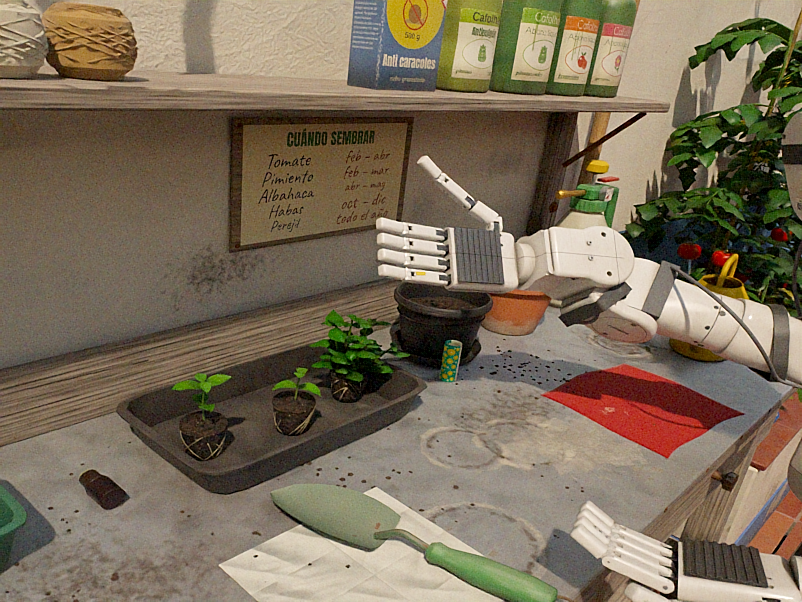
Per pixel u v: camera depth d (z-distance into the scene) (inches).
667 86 69.83
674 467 34.10
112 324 34.64
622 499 31.16
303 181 39.64
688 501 38.38
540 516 29.44
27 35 20.72
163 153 33.21
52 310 32.12
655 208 72.15
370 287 44.63
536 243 32.03
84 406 32.75
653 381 43.27
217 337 37.02
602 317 33.28
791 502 85.24
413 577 25.27
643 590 18.67
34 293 31.22
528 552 27.22
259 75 35.42
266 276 40.78
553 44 41.93
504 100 37.58
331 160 40.58
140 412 32.24
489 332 48.50
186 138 33.78
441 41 35.24
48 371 30.78
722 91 80.75
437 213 50.35
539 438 35.52
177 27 31.42
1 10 20.06
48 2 27.33
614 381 42.74
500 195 55.39
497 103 37.23
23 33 20.62
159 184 33.66
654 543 24.08
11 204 29.12
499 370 42.77
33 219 29.99
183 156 34.03
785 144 32.67
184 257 36.22
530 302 46.48
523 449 34.37
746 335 32.42
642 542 24.09
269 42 35.13
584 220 52.07
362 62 33.41
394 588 24.67
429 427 35.53
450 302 44.09
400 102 31.93
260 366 37.12
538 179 58.13
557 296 34.44
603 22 46.31
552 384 41.61
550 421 37.30
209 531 26.66
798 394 69.03
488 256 31.66
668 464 34.31
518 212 58.30
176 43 31.67
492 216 32.75
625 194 72.12
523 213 58.94
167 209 34.47
